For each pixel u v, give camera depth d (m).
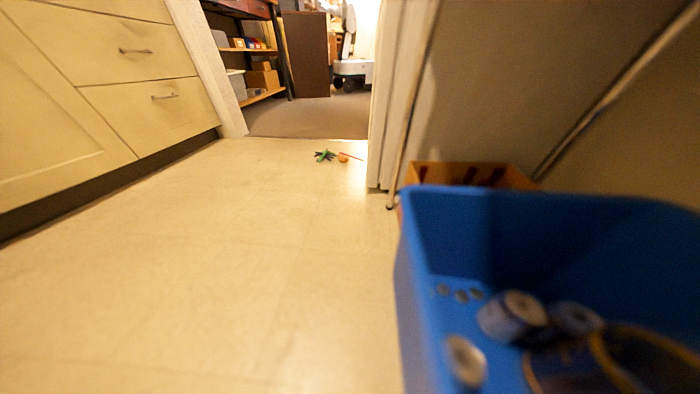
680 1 0.417
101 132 0.754
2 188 0.589
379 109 0.587
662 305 0.314
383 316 0.442
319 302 0.467
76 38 0.698
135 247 0.609
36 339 0.433
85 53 0.716
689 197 0.397
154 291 0.498
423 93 0.546
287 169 1.003
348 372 0.369
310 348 0.397
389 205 0.720
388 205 0.722
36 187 0.635
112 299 0.487
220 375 0.371
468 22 0.450
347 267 0.541
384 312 0.449
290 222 0.687
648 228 0.332
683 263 0.301
